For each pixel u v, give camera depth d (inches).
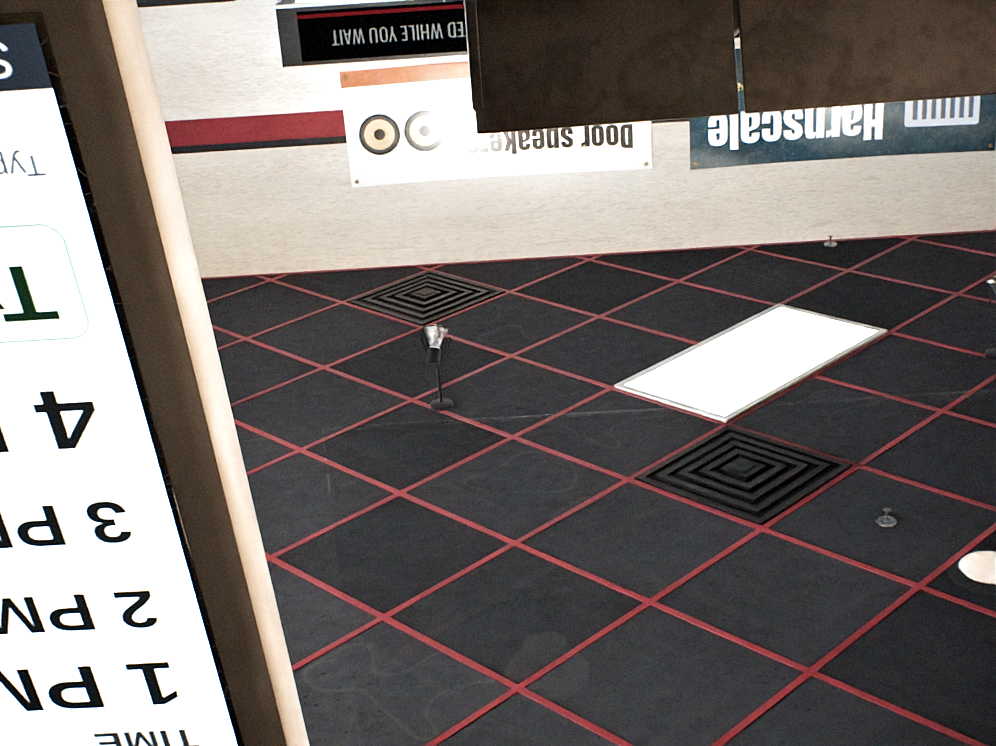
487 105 21.44
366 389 255.78
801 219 310.90
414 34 280.31
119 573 16.18
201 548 16.01
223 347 278.71
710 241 313.04
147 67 12.69
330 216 311.88
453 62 298.53
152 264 13.74
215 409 14.91
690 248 313.39
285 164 307.58
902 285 284.90
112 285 13.84
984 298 275.62
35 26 12.23
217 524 15.80
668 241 313.15
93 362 14.38
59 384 14.54
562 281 300.33
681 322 274.85
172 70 300.16
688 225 311.71
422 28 279.85
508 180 308.35
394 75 299.57
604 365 258.42
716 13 21.42
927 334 261.42
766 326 268.94
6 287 13.82
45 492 15.43
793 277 293.20
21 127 12.79
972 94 21.53
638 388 247.19
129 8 12.30
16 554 15.99
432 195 309.82
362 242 314.06
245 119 303.95
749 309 278.64
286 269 316.64
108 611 16.55
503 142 304.76
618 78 21.44
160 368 14.48
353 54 281.93
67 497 15.48
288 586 196.26
